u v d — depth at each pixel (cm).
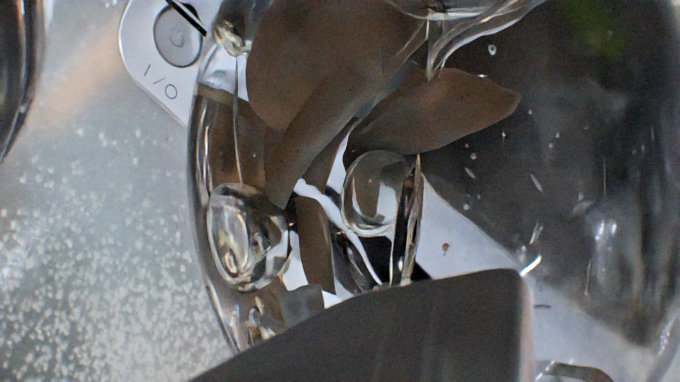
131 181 25.3
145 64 23.3
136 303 26.4
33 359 27.6
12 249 26.6
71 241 26.2
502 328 6.9
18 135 25.5
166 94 23.4
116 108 24.8
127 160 25.1
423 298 7.7
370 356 7.0
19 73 24.4
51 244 26.3
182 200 25.2
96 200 25.7
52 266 26.5
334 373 6.9
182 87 23.3
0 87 23.9
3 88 24.0
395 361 6.9
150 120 24.7
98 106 24.9
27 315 27.2
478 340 6.8
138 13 23.0
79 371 27.4
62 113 25.1
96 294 26.5
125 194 25.5
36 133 25.4
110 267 26.2
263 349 7.5
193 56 23.0
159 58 23.2
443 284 7.8
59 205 25.9
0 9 23.4
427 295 7.7
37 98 25.1
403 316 7.4
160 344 26.6
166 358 26.7
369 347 7.1
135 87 24.5
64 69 24.7
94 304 26.6
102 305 26.6
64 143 25.4
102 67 24.5
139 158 25.1
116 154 25.2
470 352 6.6
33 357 27.5
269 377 7.1
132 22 23.1
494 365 6.4
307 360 7.1
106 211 25.7
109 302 26.5
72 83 24.8
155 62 23.3
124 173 25.3
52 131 25.3
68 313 26.9
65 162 25.5
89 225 25.9
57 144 25.4
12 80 24.2
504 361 6.4
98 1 24.0
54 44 24.6
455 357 6.6
